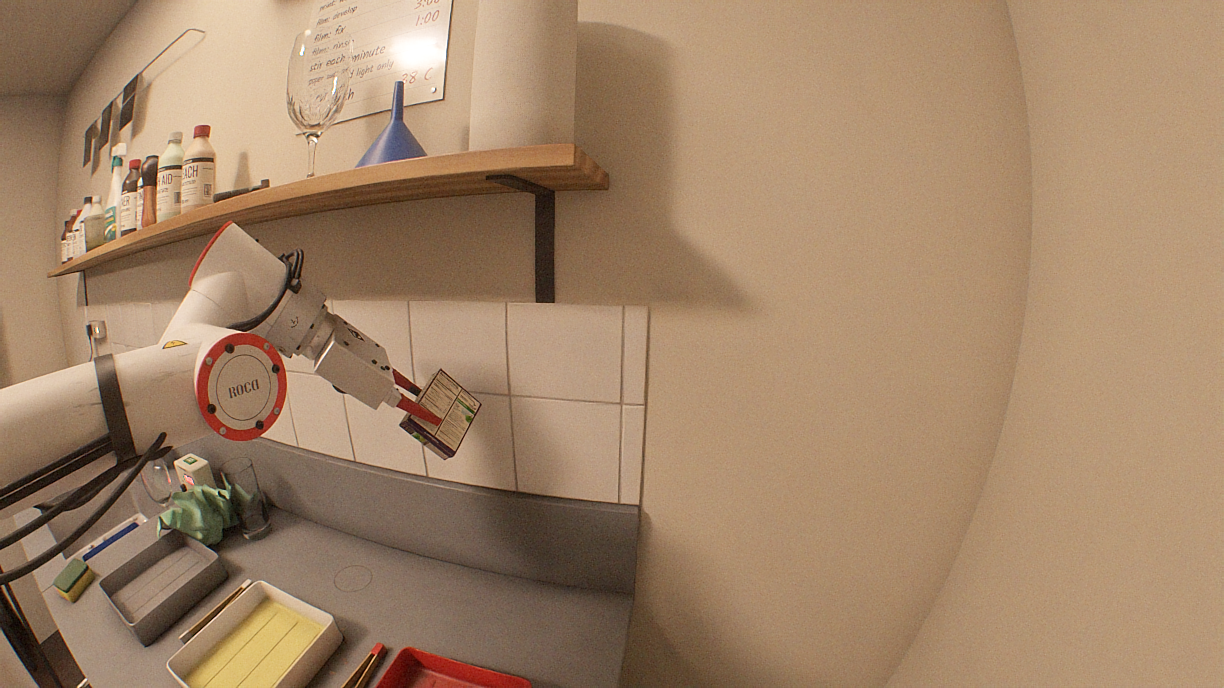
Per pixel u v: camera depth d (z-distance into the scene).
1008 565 0.411
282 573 0.556
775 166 0.480
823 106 0.452
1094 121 0.255
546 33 0.363
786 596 0.610
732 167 0.489
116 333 0.795
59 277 0.905
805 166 0.474
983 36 0.372
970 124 0.415
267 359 0.265
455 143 0.531
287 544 0.631
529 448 0.606
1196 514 0.109
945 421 0.510
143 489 0.701
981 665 0.386
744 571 0.609
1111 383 0.275
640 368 0.555
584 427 0.585
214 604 0.434
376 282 0.593
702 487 0.586
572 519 0.604
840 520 0.567
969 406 0.499
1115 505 0.237
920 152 0.441
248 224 0.598
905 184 0.455
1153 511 0.174
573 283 0.550
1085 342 0.326
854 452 0.542
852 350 0.513
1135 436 0.226
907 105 0.429
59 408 0.111
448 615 0.549
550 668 0.474
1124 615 0.165
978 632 0.426
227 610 0.398
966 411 0.501
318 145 0.560
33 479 0.078
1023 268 0.442
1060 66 0.285
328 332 0.397
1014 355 0.470
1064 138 0.321
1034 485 0.397
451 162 0.358
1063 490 0.336
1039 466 0.394
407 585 0.599
